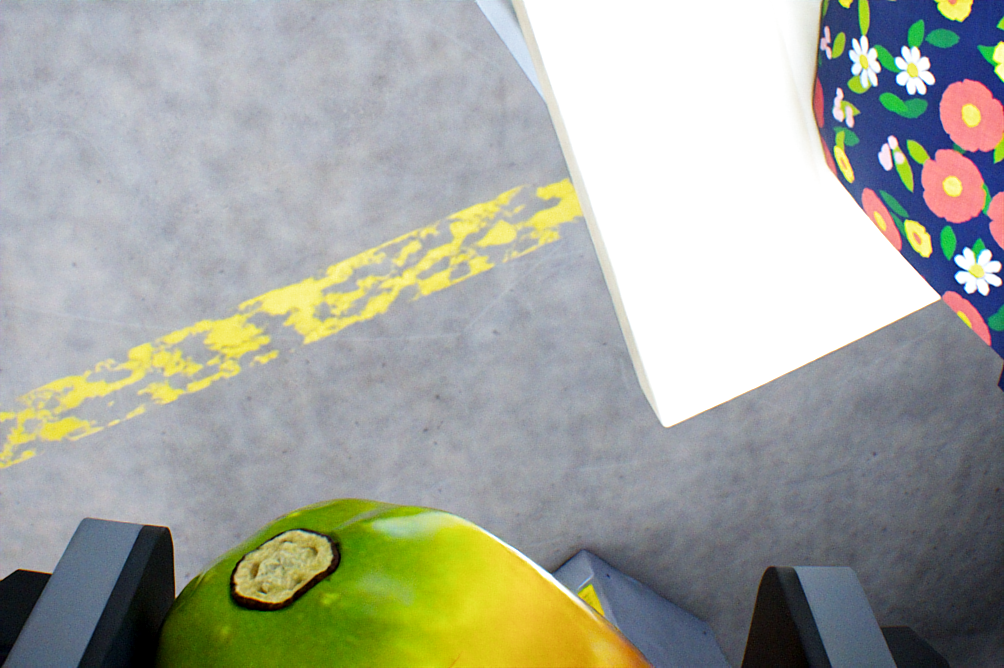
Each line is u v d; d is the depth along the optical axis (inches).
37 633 3.30
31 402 55.06
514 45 28.76
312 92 51.20
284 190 52.96
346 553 3.54
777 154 18.39
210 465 58.81
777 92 17.89
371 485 61.49
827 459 68.16
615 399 62.34
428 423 60.42
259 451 59.03
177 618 3.61
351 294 56.03
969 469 71.92
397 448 60.73
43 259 51.95
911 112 15.62
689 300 19.28
